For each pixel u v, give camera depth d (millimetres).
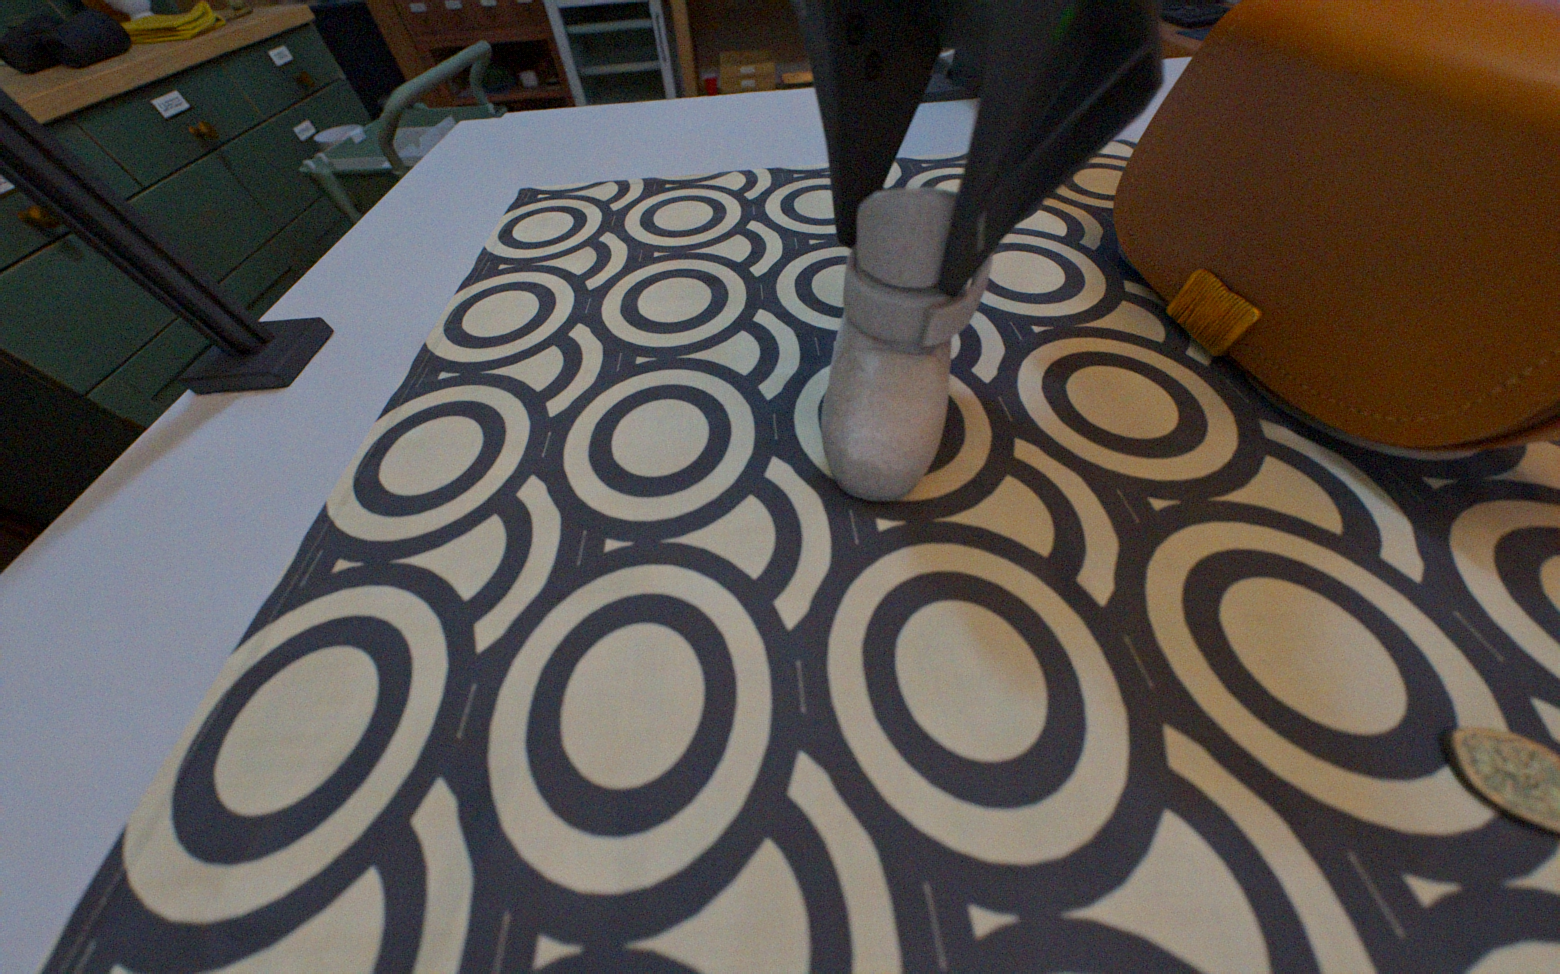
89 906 138
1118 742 150
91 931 135
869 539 199
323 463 243
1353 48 186
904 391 187
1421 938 121
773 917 129
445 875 138
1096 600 178
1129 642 168
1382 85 178
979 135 134
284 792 153
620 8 2493
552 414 256
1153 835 136
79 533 224
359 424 260
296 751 161
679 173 451
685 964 125
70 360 711
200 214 899
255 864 142
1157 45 125
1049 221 356
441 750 159
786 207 393
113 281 767
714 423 245
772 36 2666
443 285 346
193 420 269
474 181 466
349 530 216
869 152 189
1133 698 157
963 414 240
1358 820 135
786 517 208
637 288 329
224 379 275
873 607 181
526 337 300
